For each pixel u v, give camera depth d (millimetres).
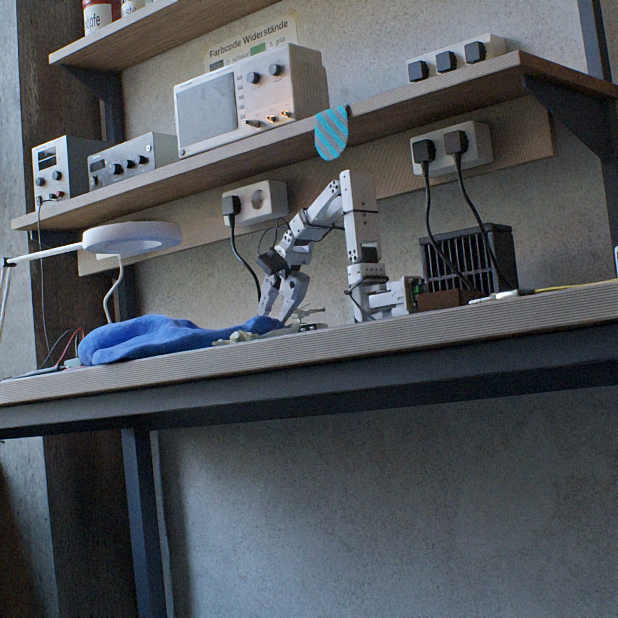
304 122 1919
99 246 1978
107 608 2658
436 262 1961
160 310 2692
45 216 2431
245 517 2492
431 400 2046
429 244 1965
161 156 2242
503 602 2038
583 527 1931
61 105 2771
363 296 1701
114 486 2731
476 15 2093
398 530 2205
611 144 1856
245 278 2499
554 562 1969
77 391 1742
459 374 1322
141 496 2597
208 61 2588
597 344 1202
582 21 1892
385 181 1996
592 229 1928
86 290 2753
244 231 2233
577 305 1163
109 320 2417
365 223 1714
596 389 1920
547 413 1985
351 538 2285
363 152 2030
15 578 2673
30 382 1830
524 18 2022
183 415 2499
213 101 2109
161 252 2402
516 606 2019
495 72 1662
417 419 2177
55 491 2598
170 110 2678
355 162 2043
